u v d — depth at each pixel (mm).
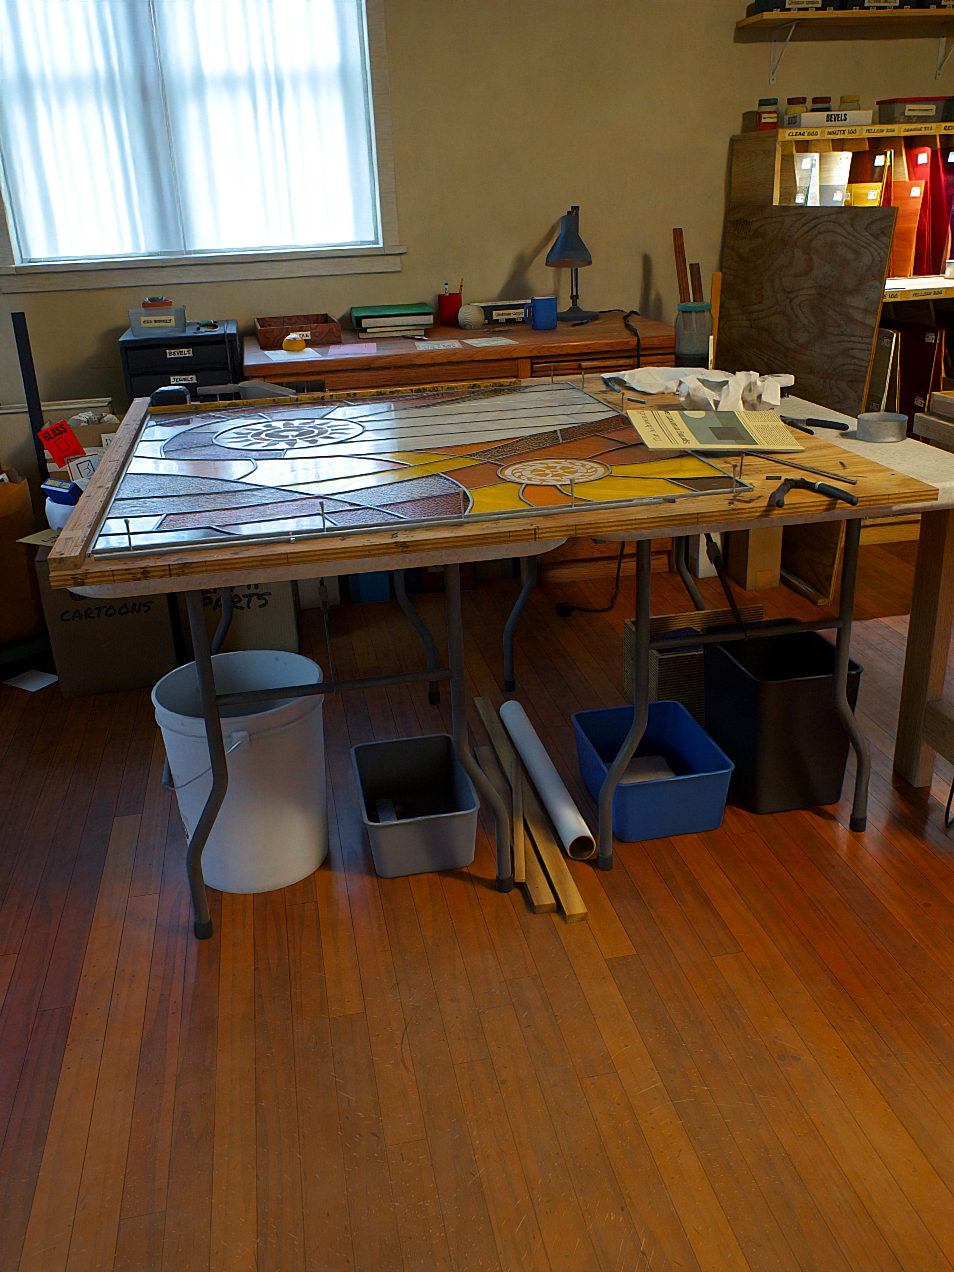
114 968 1857
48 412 3200
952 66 3866
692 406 2148
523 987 1771
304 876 2077
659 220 3861
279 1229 1375
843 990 1733
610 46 3626
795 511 1563
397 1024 1704
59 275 3541
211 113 3514
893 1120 1493
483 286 3826
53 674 3034
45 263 3540
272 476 1817
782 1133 1480
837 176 3652
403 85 3549
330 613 3386
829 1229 1343
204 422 2281
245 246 3662
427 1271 1313
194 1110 1560
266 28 3461
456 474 1777
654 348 3311
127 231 3591
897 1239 1327
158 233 3615
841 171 3633
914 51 3822
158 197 3571
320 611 3405
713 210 3885
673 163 3801
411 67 3534
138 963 1867
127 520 1459
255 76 3482
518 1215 1379
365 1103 1559
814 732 2159
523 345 3209
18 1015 1759
